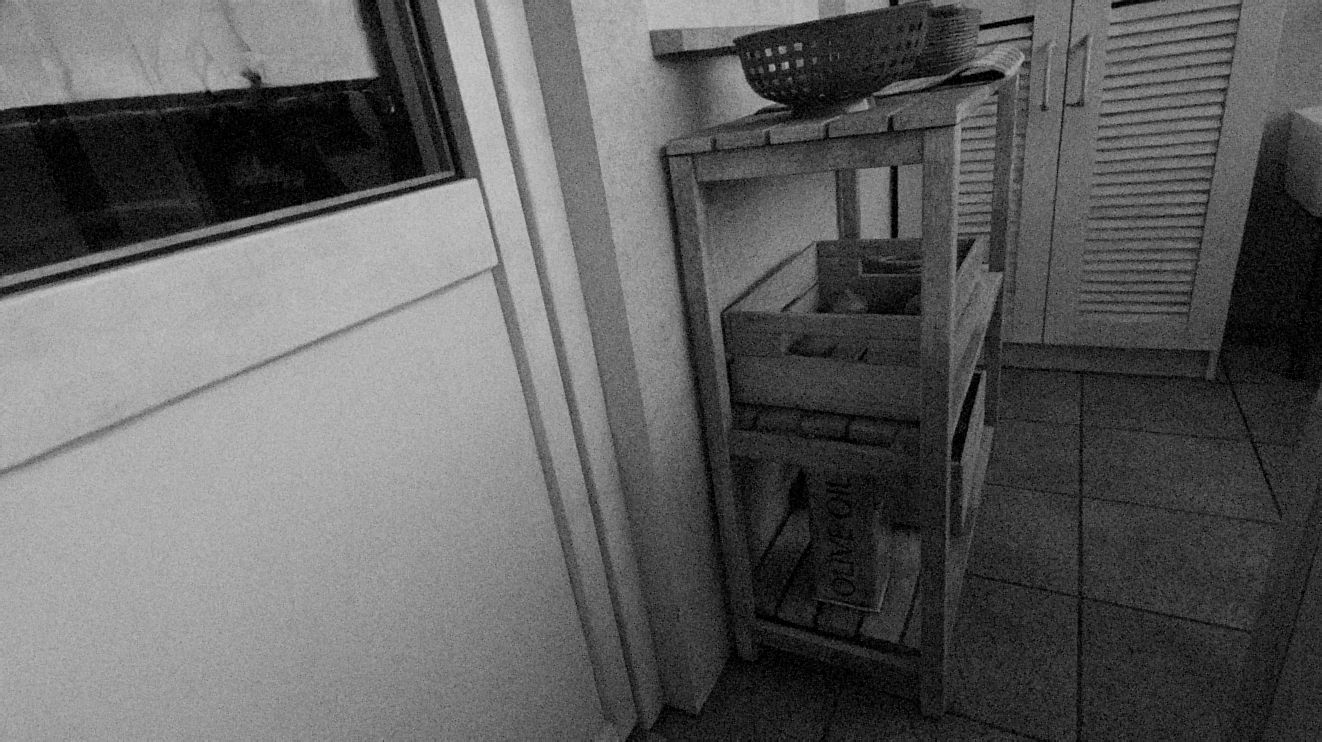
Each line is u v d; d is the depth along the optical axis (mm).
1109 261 1666
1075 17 1497
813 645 1015
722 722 997
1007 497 1376
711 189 919
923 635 901
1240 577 1106
